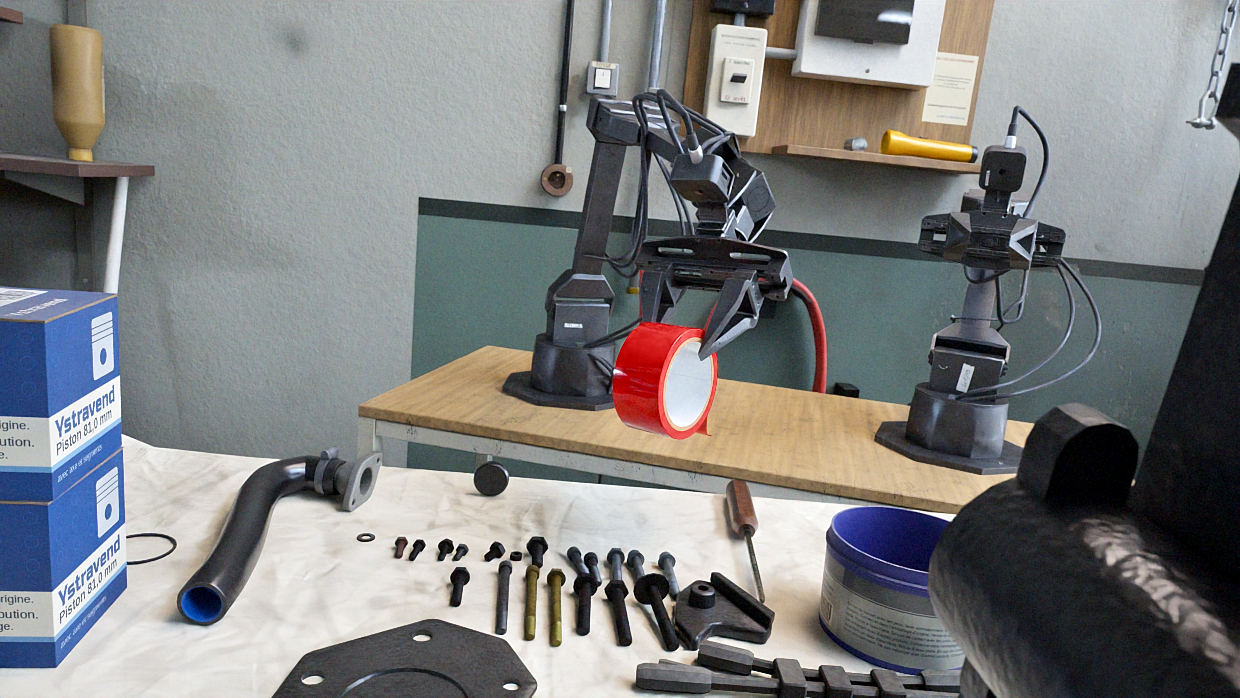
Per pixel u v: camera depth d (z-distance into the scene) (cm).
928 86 176.8
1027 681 19.4
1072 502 21.9
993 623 20.9
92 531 56.0
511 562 72.2
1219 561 20.8
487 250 185.9
